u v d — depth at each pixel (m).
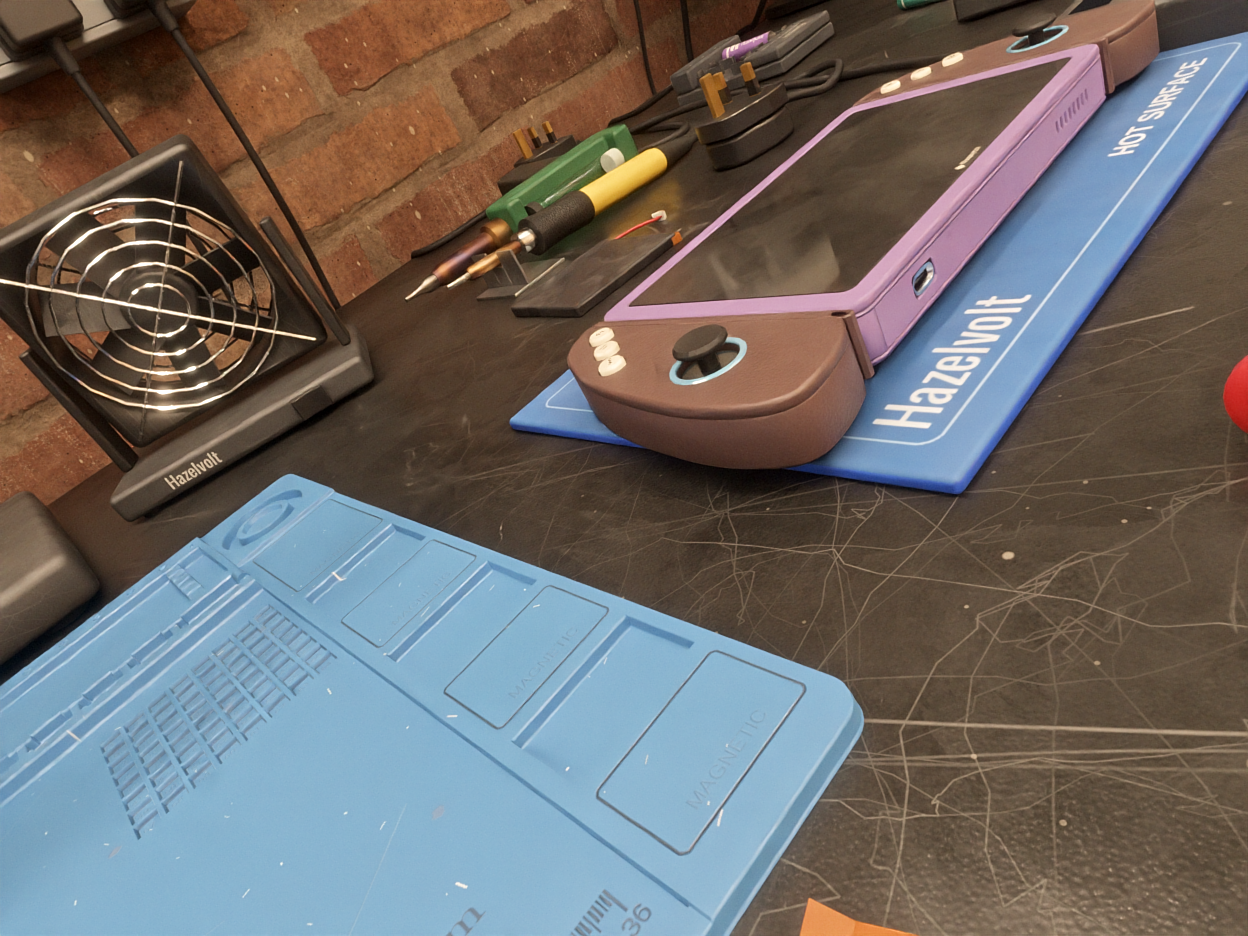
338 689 0.218
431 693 0.194
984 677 0.139
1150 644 0.131
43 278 0.573
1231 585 0.133
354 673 0.220
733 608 0.180
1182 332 0.188
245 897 0.170
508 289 0.479
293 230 0.635
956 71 0.335
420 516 0.288
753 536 0.197
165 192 0.398
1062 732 0.126
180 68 0.612
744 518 0.205
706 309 0.247
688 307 0.255
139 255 0.413
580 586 0.202
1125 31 0.290
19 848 0.224
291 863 0.172
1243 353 0.174
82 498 0.538
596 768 0.153
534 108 0.810
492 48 0.772
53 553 0.347
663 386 0.217
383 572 0.263
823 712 0.141
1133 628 0.134
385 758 0.186
